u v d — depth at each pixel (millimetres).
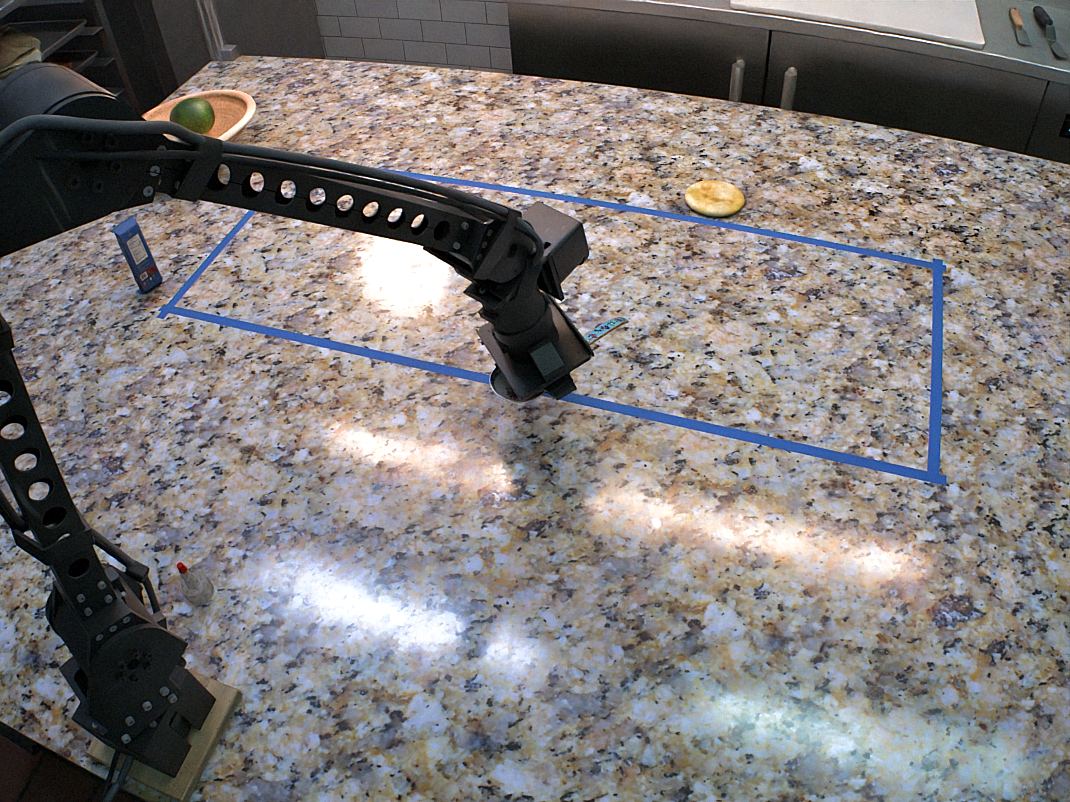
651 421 938
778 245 1137
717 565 814
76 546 522
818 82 1462
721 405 950
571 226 791
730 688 729
